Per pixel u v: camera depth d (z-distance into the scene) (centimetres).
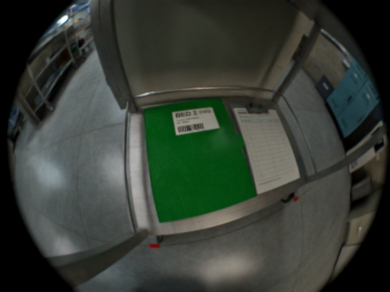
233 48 35.9
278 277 29.8
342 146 81.5
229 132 36.2
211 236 44.3
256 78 51.4
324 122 87.1
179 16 22.0
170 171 30.2
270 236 44.5
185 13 21.2
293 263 33.6
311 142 71.0
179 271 35.1
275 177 35.8
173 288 29.0
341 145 81.5
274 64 42.8
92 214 39.5
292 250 39.0
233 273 35.5
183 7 18.9
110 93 68.8
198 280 33.1
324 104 106.5
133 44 26.9
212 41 32.7
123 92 31.2
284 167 37.5
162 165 30.6
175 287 29.5
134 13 16.2
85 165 48.6
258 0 13.8
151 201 30.3
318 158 66.2
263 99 50.2
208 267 37.2
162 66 38.8
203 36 30.5
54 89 72.7
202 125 36.2
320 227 43.4
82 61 91.7
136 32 23.2
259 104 46.4
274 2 12.0
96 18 10.0
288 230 45.4
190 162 31.6
